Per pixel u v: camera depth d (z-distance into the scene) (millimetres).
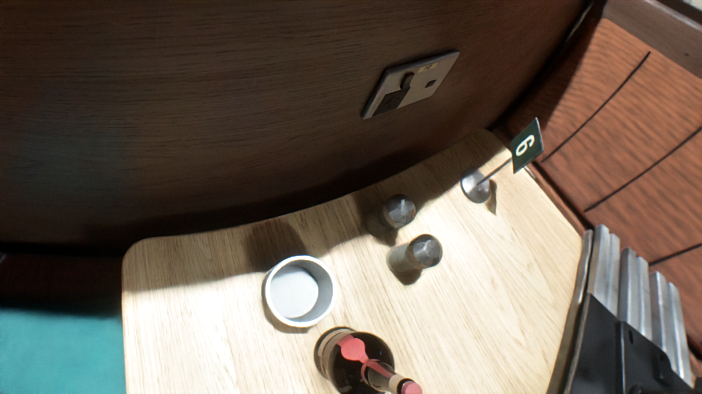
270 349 144
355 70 204
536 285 141
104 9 123
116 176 216
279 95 194
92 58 136
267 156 252
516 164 227
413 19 190
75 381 125
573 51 456
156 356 128
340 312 177
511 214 240
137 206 271
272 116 209
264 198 342
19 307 195
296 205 421
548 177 458
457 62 265
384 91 224
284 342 151
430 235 198
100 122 167
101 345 181
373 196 309
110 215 280
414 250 188
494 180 298
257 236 263
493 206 260
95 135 174
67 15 119
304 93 202
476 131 393
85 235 332
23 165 180
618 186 252
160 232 365
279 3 148
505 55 329
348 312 176
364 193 315
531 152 210
